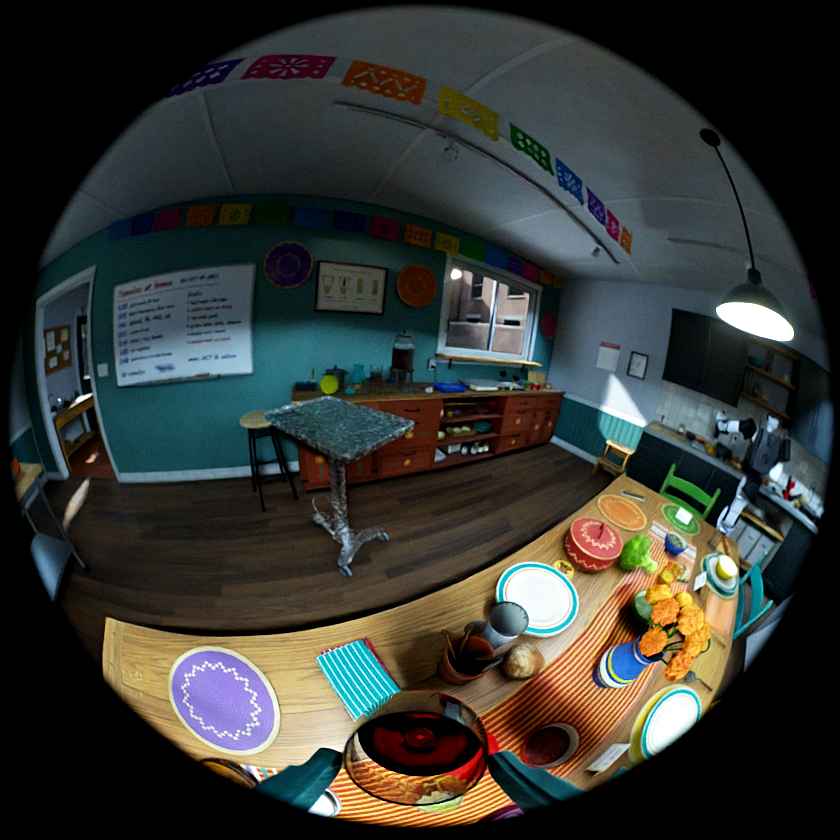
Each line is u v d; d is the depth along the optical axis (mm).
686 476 1404
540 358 3367
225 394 1690
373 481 2214
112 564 516
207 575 932
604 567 561
